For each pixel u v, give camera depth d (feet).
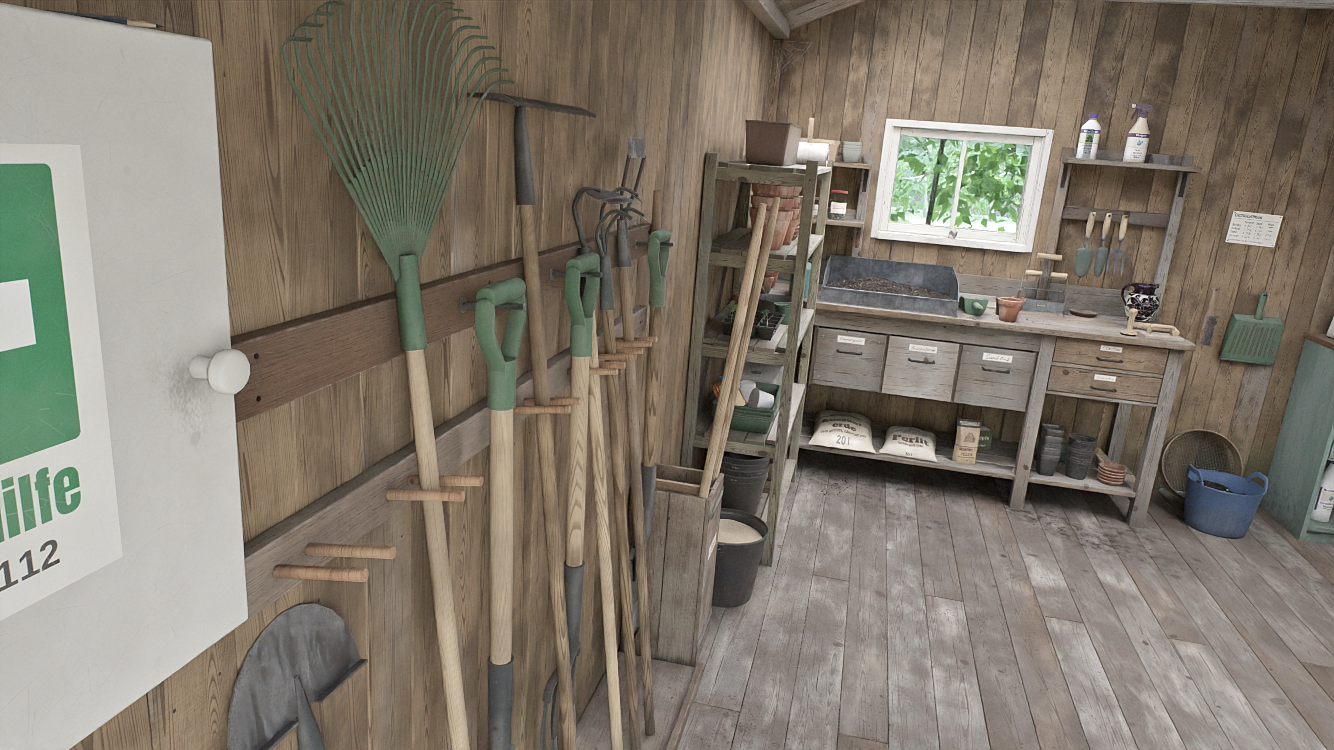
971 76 13.648
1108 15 13.009
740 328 7.521
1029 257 14.088
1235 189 13.165
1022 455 12.974
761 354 10.185
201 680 2.837
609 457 7.466
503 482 4.265
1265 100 12.797
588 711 7.710
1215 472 13.366
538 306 4.809
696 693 8.175
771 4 11.732
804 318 12.092
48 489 1.625
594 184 6.109
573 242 5.784
